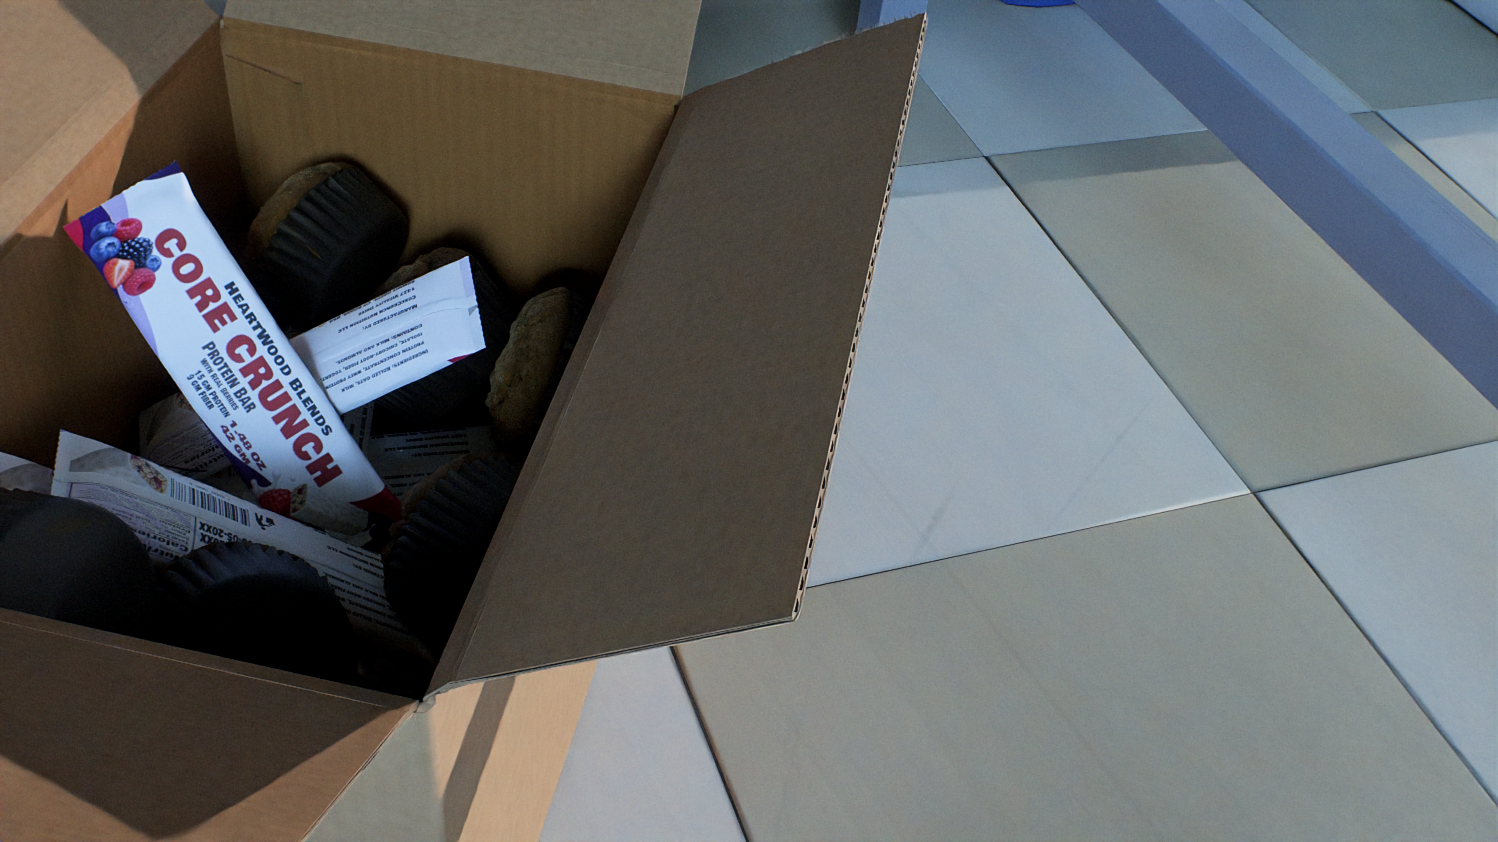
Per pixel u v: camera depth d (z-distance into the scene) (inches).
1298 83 23.54
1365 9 45.23
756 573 13.21
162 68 21.81
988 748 24.01
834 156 18.67
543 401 22.07
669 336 17.06
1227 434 30.15
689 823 22.54
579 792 22.76
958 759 23.80
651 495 14.83
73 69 20.71
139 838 11.28
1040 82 39.94
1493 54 43.89
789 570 13.04
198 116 23.10
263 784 12.29
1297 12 44.59
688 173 20.14
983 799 23.29
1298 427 30.52
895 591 26.29
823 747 23.74
